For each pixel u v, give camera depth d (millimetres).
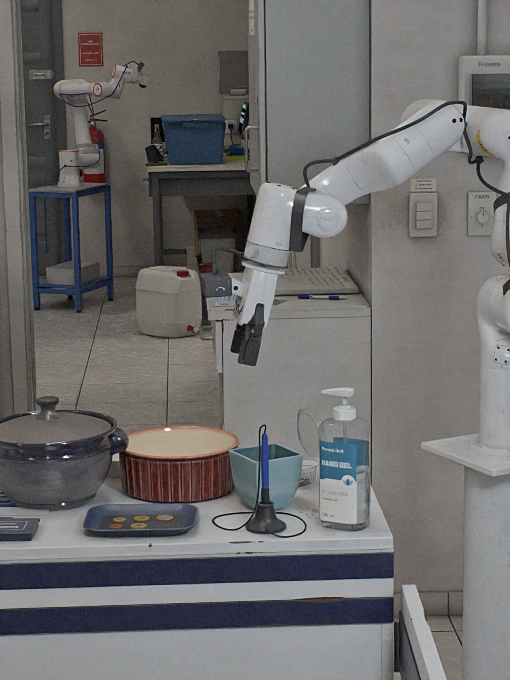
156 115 10650
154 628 2355
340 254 5217
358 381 4434
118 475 2683
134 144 10679
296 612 2361
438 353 4424
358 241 4684
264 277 2674
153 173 8918
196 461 2516
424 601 4552
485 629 2888
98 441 2484
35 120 10729
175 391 7413
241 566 2344
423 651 2132
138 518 2435
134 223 10780
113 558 2337
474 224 4352
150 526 2402
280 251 2682
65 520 2455
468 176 4335
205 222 10177
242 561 2342
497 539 2847
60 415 2545
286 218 2671
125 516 2453
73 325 9096
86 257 10808
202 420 6860
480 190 4344
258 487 2384
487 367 2830
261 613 2359
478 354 4431
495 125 2720
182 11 10530
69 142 10656
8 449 2457
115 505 2478
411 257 4369
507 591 2862
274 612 2360
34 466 2457
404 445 4470
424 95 4287
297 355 4411
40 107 10714
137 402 7206
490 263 4383
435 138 2704
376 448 4468
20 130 5885
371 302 4399
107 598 2345
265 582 2353
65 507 2506
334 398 4439
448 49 4267
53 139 10759
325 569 2351
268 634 2371
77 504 2516
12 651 2357
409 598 2328
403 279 4380
